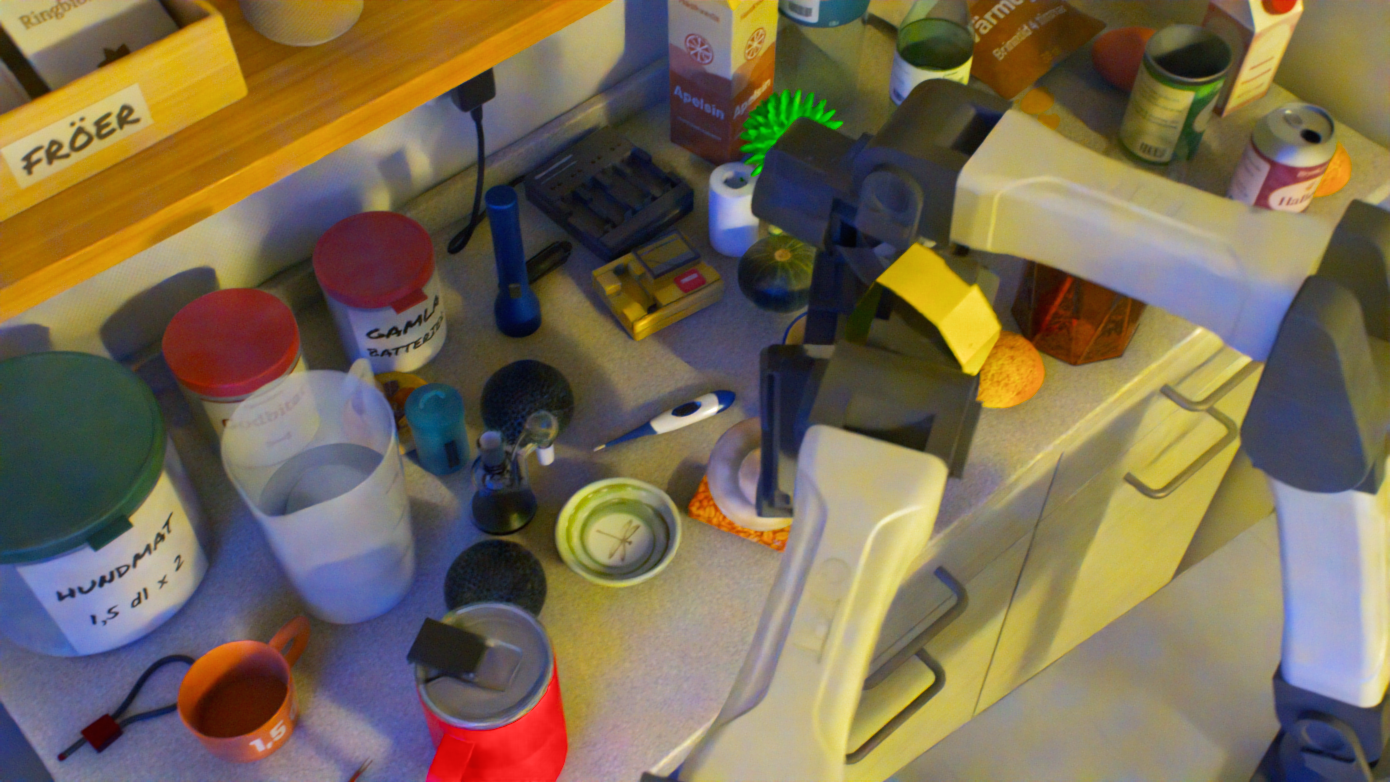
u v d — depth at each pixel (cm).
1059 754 108.7
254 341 114.5
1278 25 139.1
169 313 123.4
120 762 107.2
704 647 112.4
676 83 137.4
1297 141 128.3
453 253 133.5
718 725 60.5
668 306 128.8
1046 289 123.5
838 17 135.7
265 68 94.7
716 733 60.0
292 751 107.6
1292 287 75.6
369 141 126.2
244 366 113.0
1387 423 79.9
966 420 70.0
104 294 117.8
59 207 87.6
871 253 90.1
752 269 127.3
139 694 110.1
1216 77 133.5
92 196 88.1
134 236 87.4
